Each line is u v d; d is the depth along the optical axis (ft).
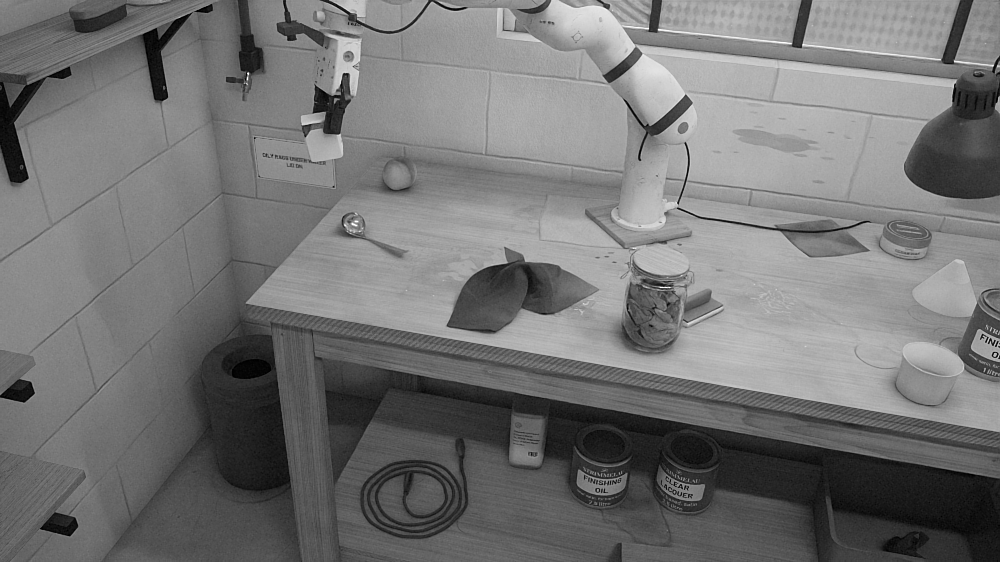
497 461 7.511
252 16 6.987
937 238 6.398
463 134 7.091
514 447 7.331
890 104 6.160
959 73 6.150
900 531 6.952
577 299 5.439
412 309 5.278
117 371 6.783
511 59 6.662
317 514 6.302
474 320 5.171
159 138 6.853
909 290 5.715
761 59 6.386
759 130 6.488
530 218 6.409
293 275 5.570
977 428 4.503
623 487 7.030
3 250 5.372
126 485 7.153
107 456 6.822
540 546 6.703
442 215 6.395
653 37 6.542
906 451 4.803
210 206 7.807
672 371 4.833
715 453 6.957
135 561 6.968
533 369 5.129
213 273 8.054
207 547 7.128
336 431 8.438
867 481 6.991
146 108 6.618
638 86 5.350
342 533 6.736
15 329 5.586
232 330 8.609
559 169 7.049
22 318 5.635
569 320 5.241
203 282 7.897
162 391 7.489
